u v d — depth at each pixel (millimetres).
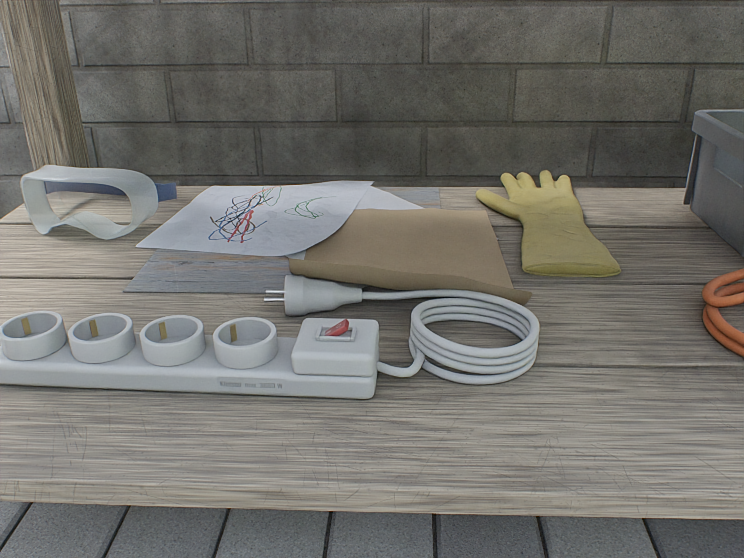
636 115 995
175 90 1009
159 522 653
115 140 1047
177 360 508
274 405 501
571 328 595
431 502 425
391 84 992
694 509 419
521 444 459
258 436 470
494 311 596
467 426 477
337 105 1009
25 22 847
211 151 1048
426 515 658
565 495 419
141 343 514
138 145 1049
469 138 1021
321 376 498
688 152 1016
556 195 853
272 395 509
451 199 895
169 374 507
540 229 757
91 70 1002
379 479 431
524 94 990
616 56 961
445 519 653
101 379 513
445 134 1020
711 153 784
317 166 1051
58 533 641
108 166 1065
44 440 468
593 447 456
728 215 749
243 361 501
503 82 984
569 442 460
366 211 846
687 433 467
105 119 1033
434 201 884
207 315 623
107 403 505
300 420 485
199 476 435
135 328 604
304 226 806
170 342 538
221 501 433
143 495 433
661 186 1040
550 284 672
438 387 519
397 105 1005
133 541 632
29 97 889
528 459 446
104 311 632
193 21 965
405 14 949
